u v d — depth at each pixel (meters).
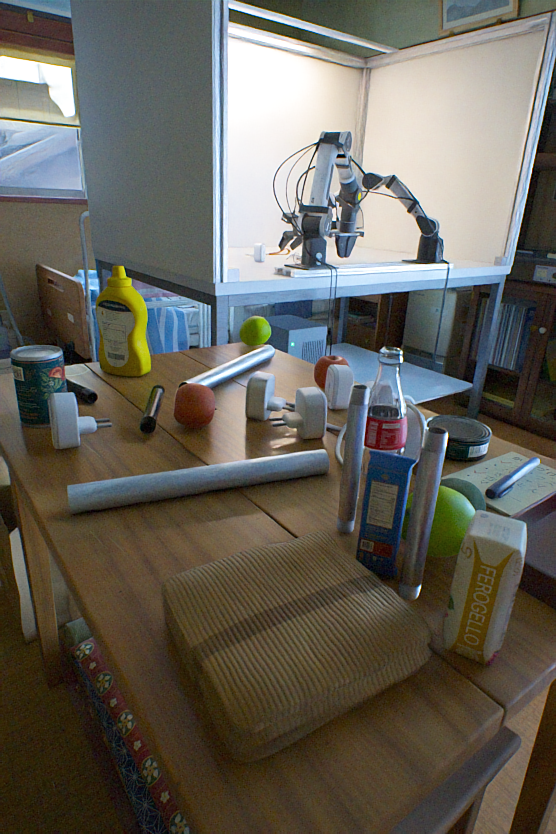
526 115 2.091
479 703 0.346
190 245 1.492
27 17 2.842
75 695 1.124
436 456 0.382
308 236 1.639
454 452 0.673
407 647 0.346
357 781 0.296
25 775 0.967
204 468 0.572
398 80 2.534
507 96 2.136
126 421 0.757
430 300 2.984
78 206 3.331
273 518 0.542
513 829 0.786
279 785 0.292
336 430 0.756
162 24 1.381
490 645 0.364
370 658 0.337
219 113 1.286
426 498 0.395
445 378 2.582
